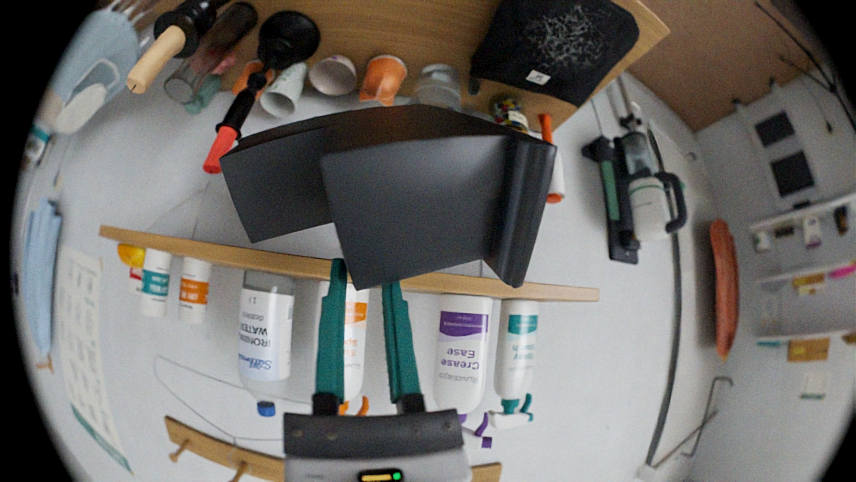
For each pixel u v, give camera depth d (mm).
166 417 233
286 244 397
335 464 72
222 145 230
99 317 192
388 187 119
